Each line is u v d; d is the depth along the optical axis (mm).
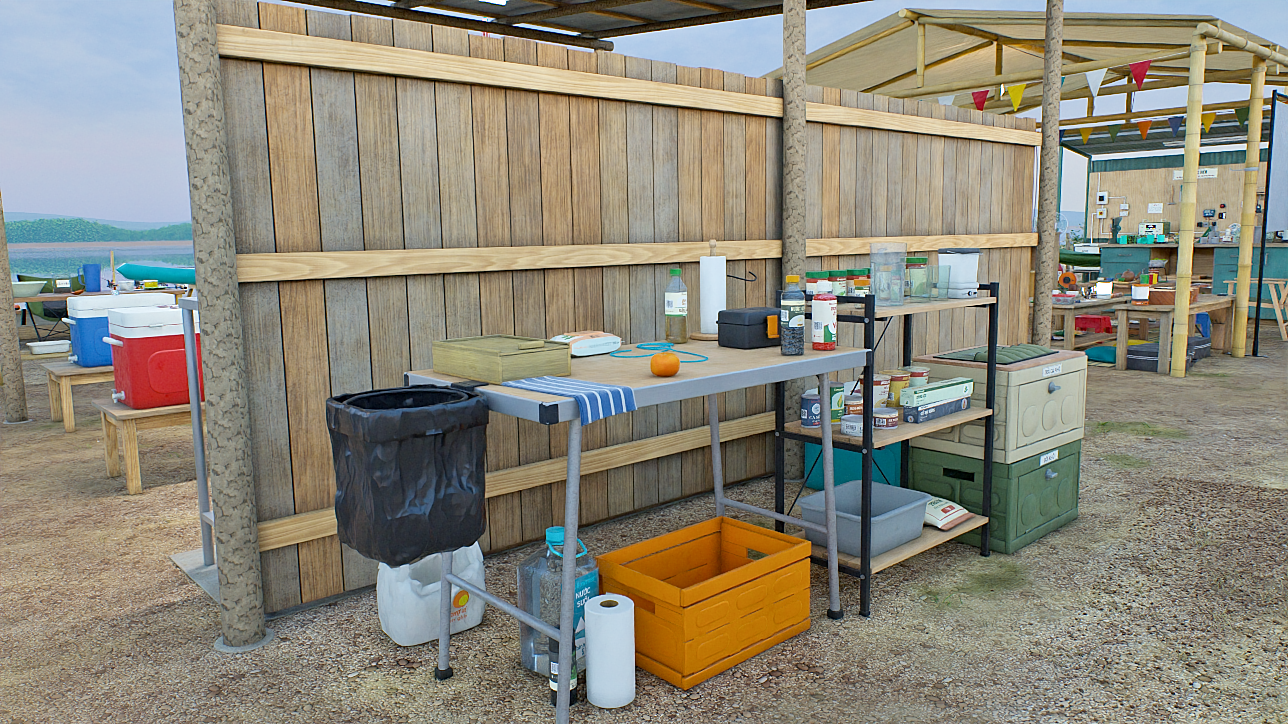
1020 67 9738
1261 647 2275
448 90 2737
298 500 2544
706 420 3623
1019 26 7539
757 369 2070
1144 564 2847
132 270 8689
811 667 2214
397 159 2648
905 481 3140
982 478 2990
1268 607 2511
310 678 2205
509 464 3009
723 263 2620
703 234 3517
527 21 7350
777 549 2461
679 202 3417
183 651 2363
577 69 3048
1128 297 7810
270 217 2423
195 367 2893
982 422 2975
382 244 2641
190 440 4895
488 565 2944
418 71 2629
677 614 2116
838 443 2507
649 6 7073
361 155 2575
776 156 3760
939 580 2748
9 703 2111
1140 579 2727
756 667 2219
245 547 2356
